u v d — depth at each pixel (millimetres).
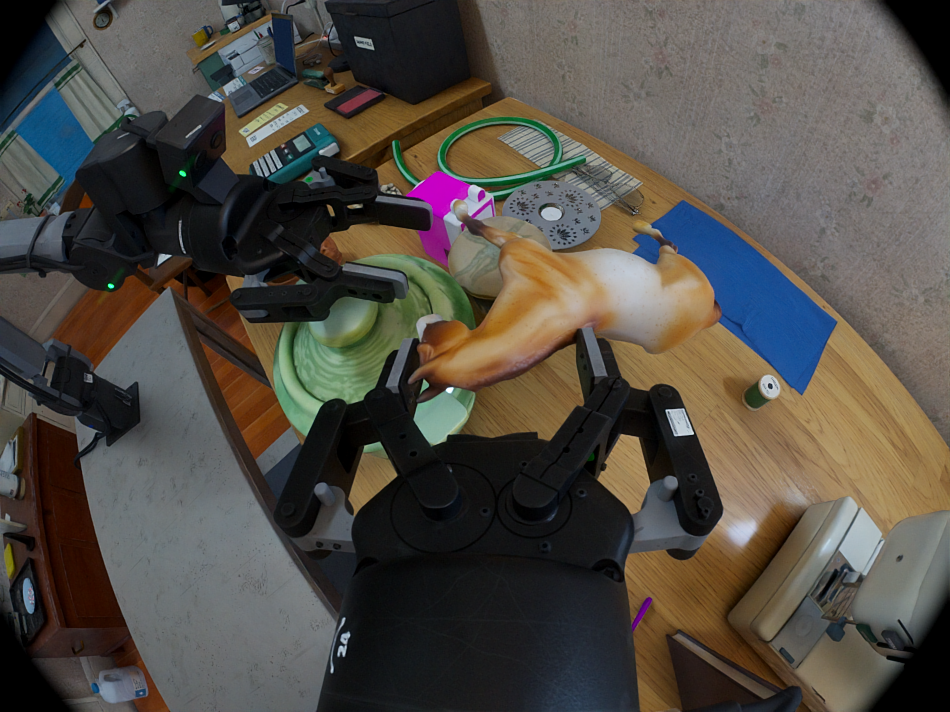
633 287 184
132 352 533
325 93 877
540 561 69
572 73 596
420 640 55
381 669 52
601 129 647
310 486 116
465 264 382
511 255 189
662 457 115
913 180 227
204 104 159
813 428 359
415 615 60
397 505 109
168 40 1405
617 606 67
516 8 560
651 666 286
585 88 601
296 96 912
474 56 762
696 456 105
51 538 740
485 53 727
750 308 440
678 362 430
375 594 67
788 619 228
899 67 164
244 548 364
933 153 184
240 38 1303
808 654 194
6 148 967
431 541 98
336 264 215
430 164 659
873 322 382
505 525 99
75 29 902
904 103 185
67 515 876
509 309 177
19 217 1305
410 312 294
